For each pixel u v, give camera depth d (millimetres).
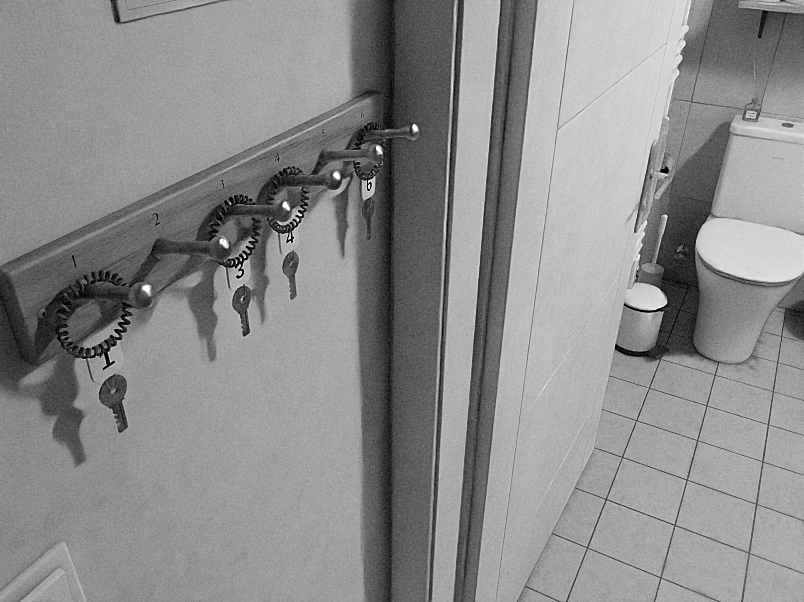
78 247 461
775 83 2683
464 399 1085
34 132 430
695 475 2216
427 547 1148
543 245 1117
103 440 549
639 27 1266
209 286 613
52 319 458
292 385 783
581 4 952
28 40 412
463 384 1060
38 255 442
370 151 652
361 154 662
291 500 852
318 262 763
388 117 817
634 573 1908
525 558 1756
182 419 628
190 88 533
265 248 671
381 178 841
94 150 472
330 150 697
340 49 695
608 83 1187
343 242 800
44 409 491
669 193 3065
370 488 1068
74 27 435
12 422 471
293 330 754
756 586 1879
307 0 630
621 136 1383
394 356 983
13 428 473
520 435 1341
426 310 916
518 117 892
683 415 2455
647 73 1429
